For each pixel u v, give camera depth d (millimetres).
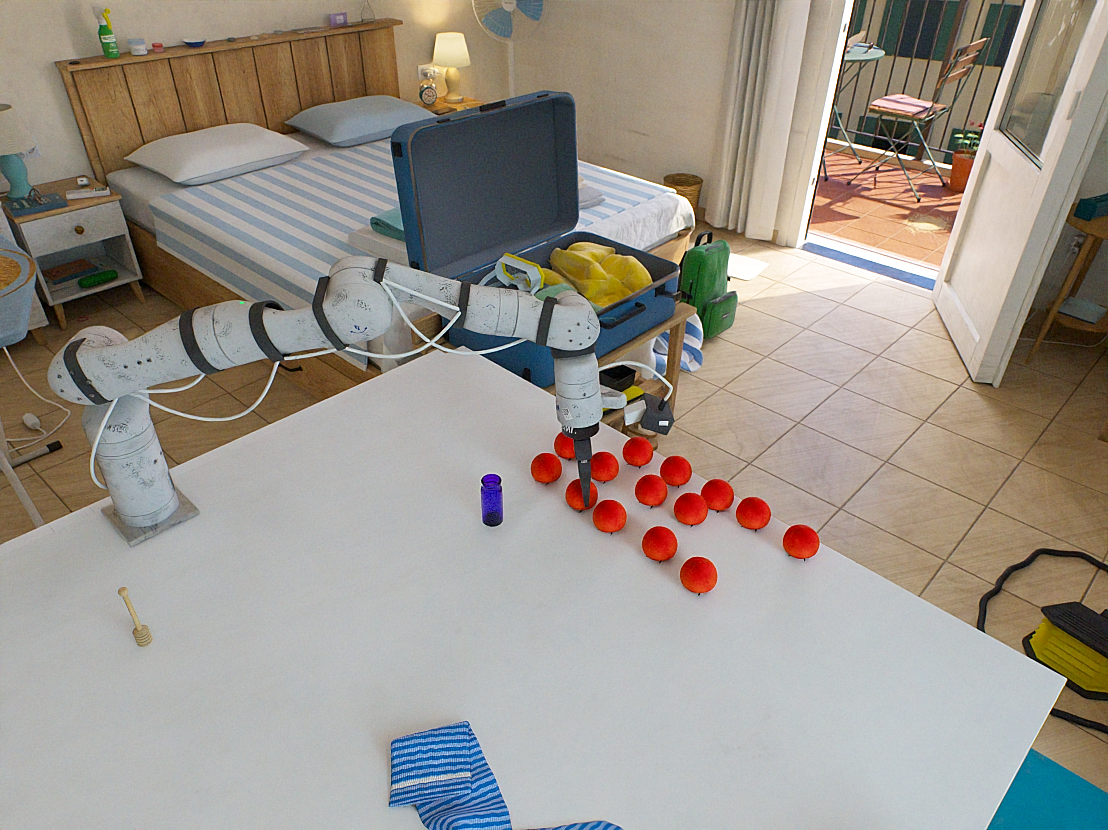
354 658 1136
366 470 1478
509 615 1204
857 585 1265
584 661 1138
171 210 3182
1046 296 3523
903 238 4395
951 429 2940
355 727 1048
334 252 2876
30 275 1861
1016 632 2178
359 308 1083
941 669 1138
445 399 1672
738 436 2884
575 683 1108
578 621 1196
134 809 958
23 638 1159
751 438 2875
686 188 4285
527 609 1214
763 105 3918
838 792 987
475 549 1316
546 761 1013
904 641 1177
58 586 1239
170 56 3488
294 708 1070
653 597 1237
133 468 1267
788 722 1064
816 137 3940
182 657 1134
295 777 992
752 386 3157
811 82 3826
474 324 1163
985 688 1114
